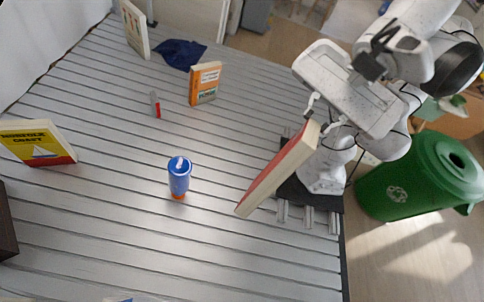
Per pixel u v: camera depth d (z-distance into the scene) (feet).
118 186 2.384
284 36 10.588
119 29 3.671
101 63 3.198
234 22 9.004
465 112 6.299
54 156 2.191
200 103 3.262
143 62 3.423
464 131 8.291
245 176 2.852
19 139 1.879
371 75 0.948
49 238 1.992
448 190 4.472
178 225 2.339
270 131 3.382
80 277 1.909
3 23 2.163
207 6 4.699
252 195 1.234
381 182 5.817
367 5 16.037
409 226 6.673
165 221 2.326
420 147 4.923
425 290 5.732
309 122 1.217
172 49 3.684
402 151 1.877
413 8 1.071
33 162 2.191
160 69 3.439
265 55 9.347
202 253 2.260
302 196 2.778
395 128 1.880
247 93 3.664
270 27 10.179
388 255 5.983
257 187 1.197
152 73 3.353
